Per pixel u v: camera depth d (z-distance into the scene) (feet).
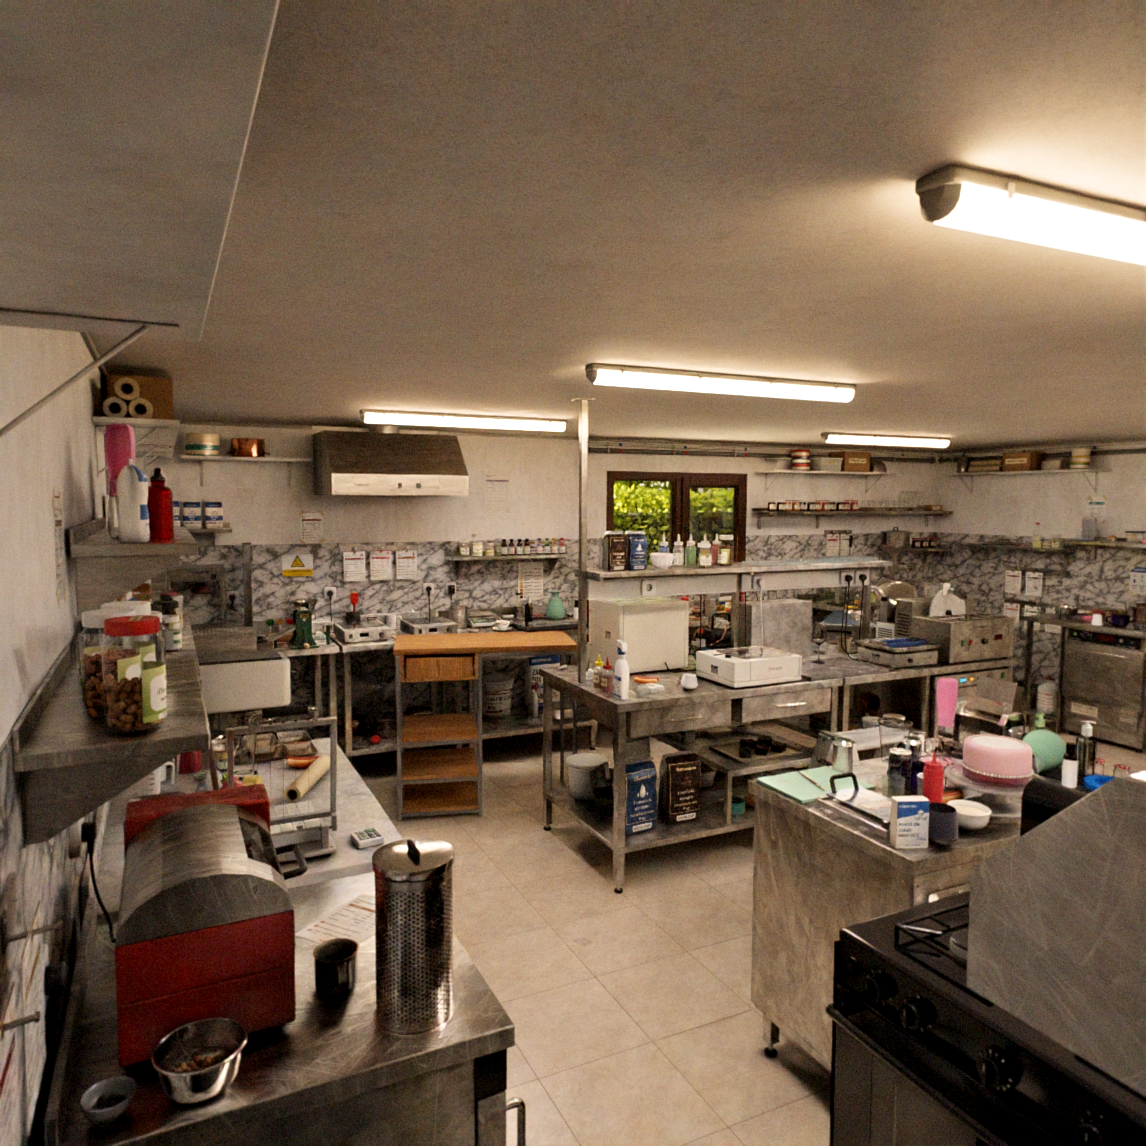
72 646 6.173
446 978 4.861
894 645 15.320
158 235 2.472
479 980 5.318
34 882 4.202
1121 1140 4.242
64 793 4.003
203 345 8.895
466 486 18.091
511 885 13.029
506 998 10.112
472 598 20.742
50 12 1.348
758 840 9.000
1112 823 2.097
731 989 10.327
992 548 24.672
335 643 17.826
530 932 11.632
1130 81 3.241
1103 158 3.958
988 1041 4.883
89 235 2.482
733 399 13.393
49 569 5.147
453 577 20.485
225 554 18.198
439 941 4.790
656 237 5.120
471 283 6.235
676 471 23.045
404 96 3.353
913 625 16.218
